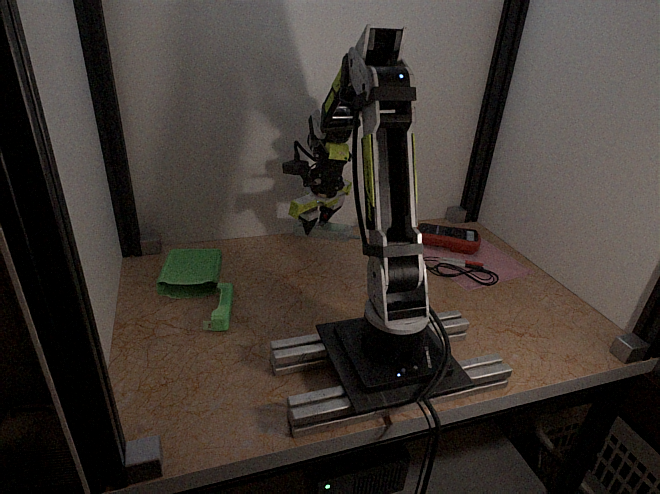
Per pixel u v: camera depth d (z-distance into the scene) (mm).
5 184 340
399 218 671
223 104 934
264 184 1048
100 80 818
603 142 860
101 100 829
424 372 647
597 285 906
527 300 932
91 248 677
